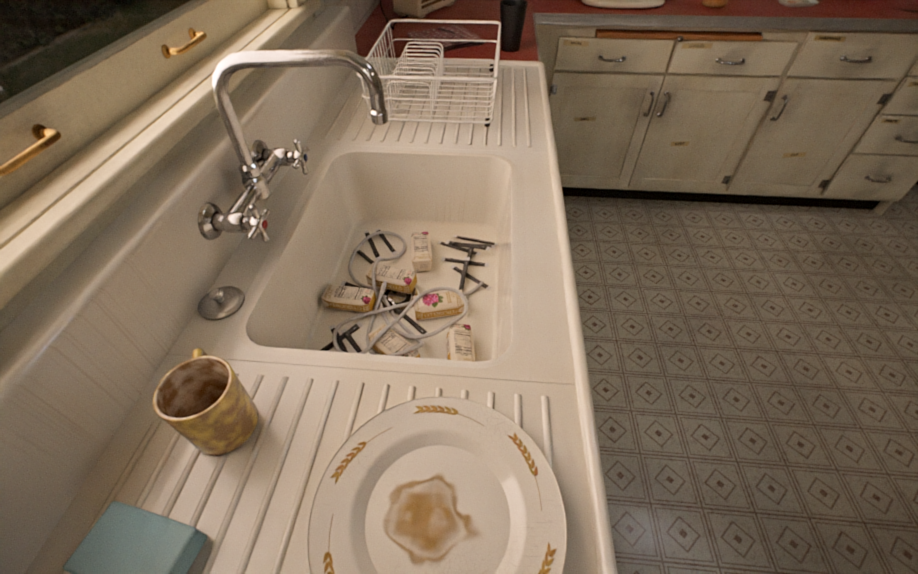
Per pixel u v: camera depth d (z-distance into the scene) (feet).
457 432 1.667
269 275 2.352
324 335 2.823
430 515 1.493
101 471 1.637
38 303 1.561
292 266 2.587
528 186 2.916
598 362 5.444
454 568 1.389
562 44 5.862
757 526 4.156
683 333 5.744
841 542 4.057
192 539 1.392
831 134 6.433
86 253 1.744
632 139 6.735
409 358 1.975
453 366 1.944
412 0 5.282
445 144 3.313
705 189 7.249
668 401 5.067
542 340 2.039
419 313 2.830
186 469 1.629
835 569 3.911
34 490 1.430
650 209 7.610
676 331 5.768
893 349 5.541
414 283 3.050
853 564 3.936
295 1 3.446
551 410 1.793
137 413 1.799
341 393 1.855
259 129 2.680
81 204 1.678
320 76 3.567
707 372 5.331
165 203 1.978
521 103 3.795
